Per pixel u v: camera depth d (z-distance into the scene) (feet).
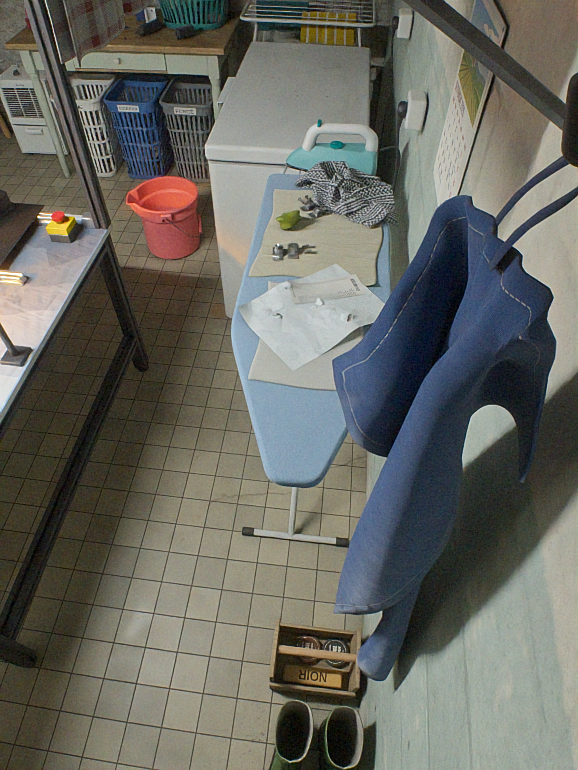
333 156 4.885
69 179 10.140
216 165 5.640
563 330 1.457
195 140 9.321
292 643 4.978
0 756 4.373
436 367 1.192
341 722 4.383
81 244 5.130
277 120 5.835
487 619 1.798
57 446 6.357
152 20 8.172
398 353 1.318
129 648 4.958
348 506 5.909
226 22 8.604
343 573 2.359
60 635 5.016
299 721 4.494
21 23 9.522
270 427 3.146
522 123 1.922
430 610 2.622
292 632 5.022
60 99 4.251
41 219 5.275
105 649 4.947
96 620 5.112
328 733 4.444
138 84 9.685
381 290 3.916
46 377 7.028
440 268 1.211
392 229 5.922
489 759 1.617
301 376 3.381
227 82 6.634
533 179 0.924
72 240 5.148
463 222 1.125
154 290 8.125
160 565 5.468
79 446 5.532
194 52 7.908
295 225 4.407
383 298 3.862
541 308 0.893
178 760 4.396
